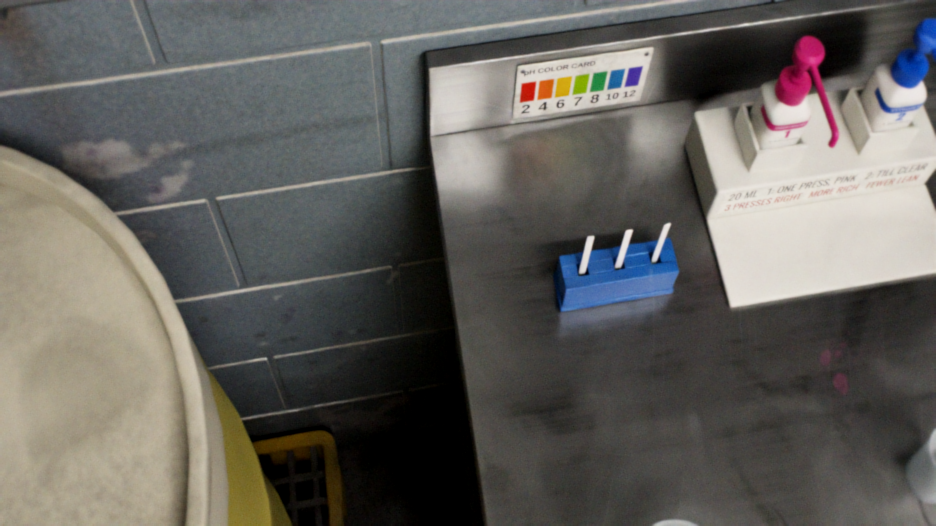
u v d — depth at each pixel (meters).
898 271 0.937
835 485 0.854
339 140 1.016
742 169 0.929
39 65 0.848
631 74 0.964
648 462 0.859
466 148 0.991
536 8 0.903
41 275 0.807
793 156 0.916
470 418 0.878
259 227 1.126
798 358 0.903
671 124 1.009
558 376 0.891
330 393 1.571
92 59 0.853
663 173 0.984
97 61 0.856
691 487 0.851
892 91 0.883
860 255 0.943
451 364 1.563
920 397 0.890
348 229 1.165
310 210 1.116
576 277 0.889
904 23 0.982
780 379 0.894
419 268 1.277
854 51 1.006
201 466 0.709
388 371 1.540
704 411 0.880
